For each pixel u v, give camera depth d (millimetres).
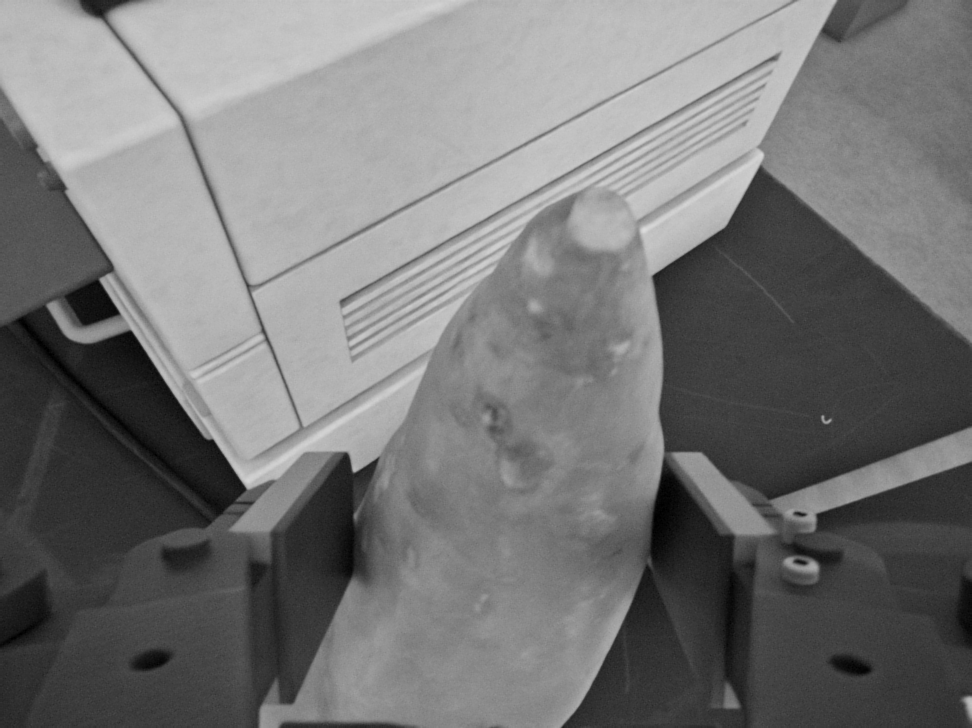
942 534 416
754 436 435
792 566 69
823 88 1872
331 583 106
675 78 313
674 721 359
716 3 288
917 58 1958
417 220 267
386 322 310
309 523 94
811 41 377
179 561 73
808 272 497
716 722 360
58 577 368
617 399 78
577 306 69
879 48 1965
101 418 400
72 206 290
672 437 431
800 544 74
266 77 181
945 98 1891
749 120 403
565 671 113
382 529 107
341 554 113
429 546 98
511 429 80
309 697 142
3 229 281
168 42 182
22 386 414
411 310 321
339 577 111
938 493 427
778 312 479
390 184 241
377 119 215
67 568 370
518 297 72
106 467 396
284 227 224
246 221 211
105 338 402
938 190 1733
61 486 389
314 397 318
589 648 113
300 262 243
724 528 84
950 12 2066
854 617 52
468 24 210
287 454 334
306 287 254
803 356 465
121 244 188
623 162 341
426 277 303
